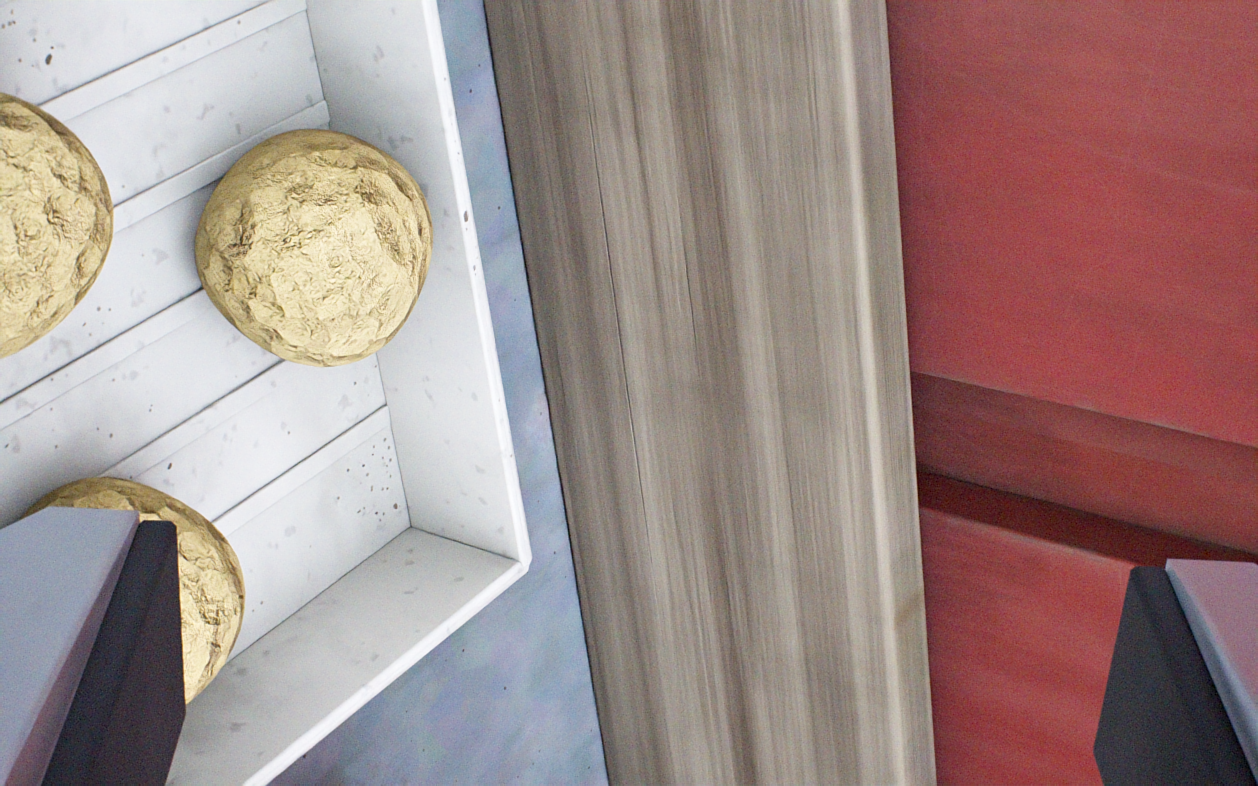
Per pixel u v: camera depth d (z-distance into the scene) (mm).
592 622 676
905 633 604
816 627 613
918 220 558
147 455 508
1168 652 105
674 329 592
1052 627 594
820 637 614
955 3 520
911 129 546
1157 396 538
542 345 629
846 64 515
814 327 560
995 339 561
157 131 492
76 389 488
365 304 484
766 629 627
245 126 514
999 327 558
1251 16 475
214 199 489
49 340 478
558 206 597
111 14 474
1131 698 110
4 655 94
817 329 560
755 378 582
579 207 592
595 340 614
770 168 544
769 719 645
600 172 581
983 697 623
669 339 595
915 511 593
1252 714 97
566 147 585
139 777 103
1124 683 112
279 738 514
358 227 477
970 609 610
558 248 605
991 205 542
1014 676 612
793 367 571
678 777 686
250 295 481
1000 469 604
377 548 586
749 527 611
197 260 493
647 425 617
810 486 588
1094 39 502
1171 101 497
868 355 554
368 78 520
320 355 494
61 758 92
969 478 613
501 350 618
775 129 537
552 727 679
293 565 560
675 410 607
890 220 547
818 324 559
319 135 493
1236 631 104
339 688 530
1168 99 497
